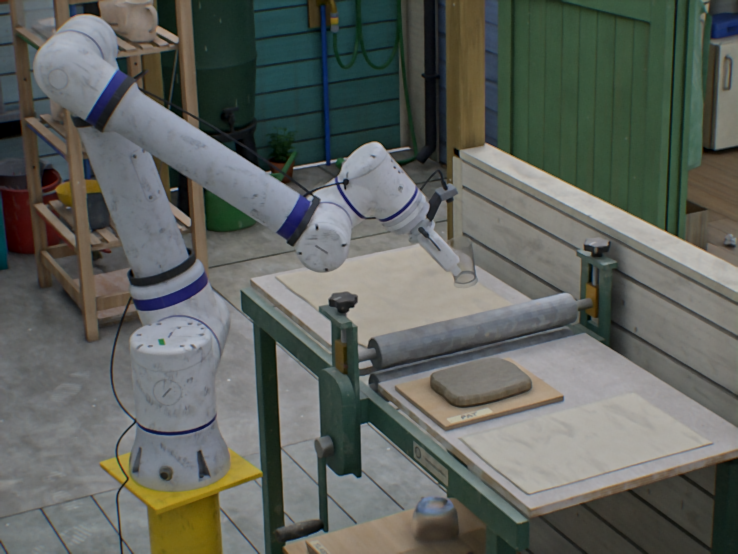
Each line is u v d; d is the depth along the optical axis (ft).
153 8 17.520
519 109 20.573
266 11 22.825
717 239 20.668
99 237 19.904
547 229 11.907
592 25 19.088
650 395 10.211
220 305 11.036
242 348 17.892
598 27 19.010
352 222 10.412
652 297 10.859
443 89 23.310
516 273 12.437
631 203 19.236
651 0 18.123
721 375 10.330
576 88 19.579
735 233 20.854
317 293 11.892
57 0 16.758
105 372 17.400
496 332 10.812
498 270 12.681
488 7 21.730
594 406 10.064
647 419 9.884
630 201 19.243
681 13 18.114
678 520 11.075
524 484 9.171
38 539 14.221
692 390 10.645
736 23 23.739
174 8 20.743
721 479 9.949
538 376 10.508
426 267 12.299
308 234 9.937
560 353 10.830
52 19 18.523
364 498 14.747
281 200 9.985
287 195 10.014
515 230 12.329
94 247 17.977
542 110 20.202
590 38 19.168
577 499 9.076
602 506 11.937
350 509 14.570
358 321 11.359
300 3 23.025
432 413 9.964
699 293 10.378
